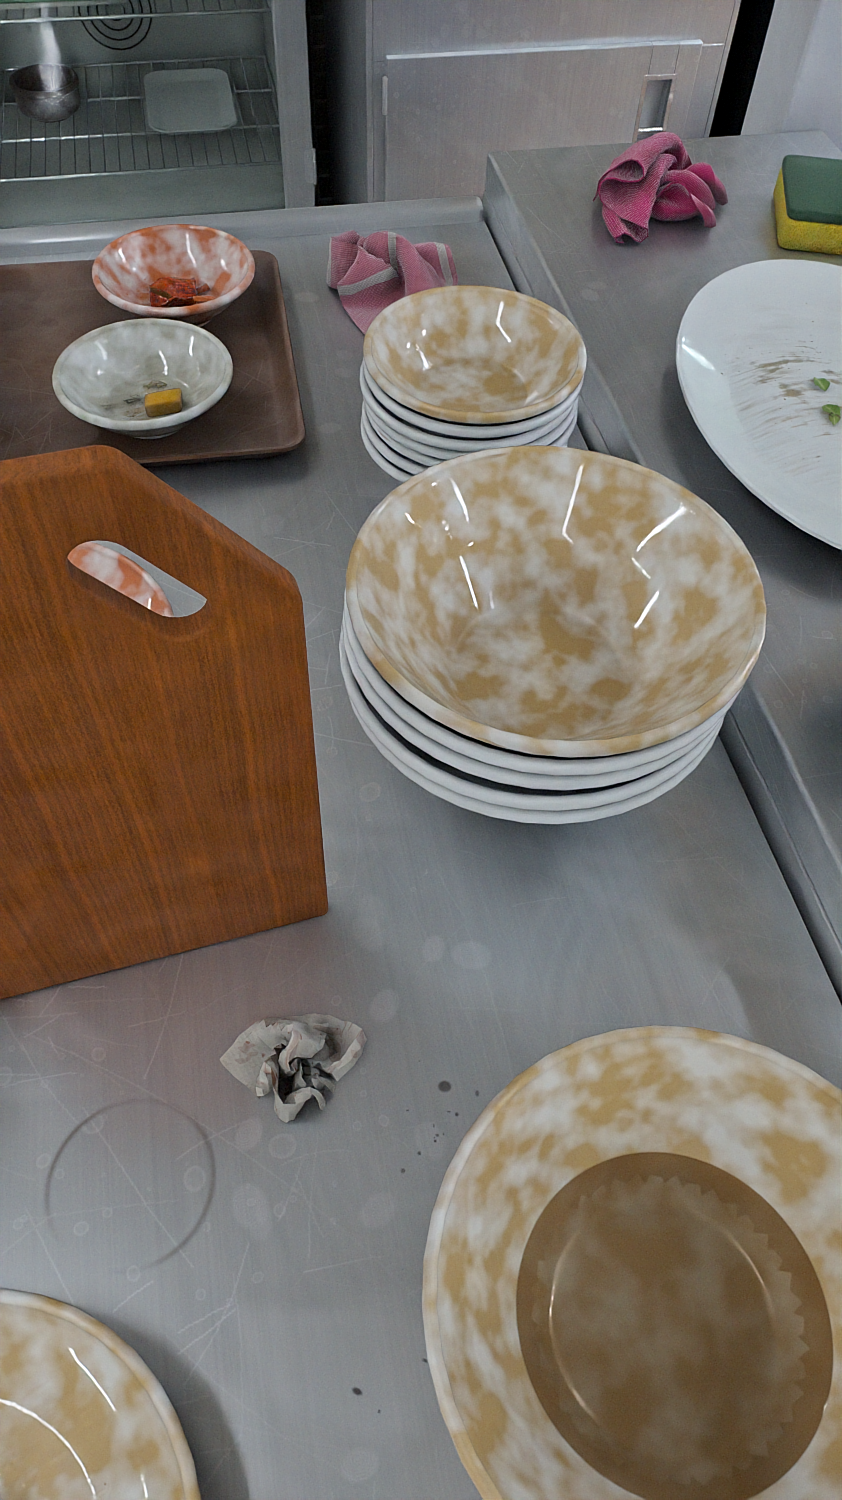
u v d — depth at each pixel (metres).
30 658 0.344
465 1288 0.392
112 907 0.479
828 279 0.793
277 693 0.395
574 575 0.579
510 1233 0.423
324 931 0.544
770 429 0.704
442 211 0.946
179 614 0.668
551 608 0.585
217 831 0.456
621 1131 0.448
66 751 0.385
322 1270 0.451
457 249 0.932
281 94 2.071
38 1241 0.454
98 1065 0.500
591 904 0.558
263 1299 0.444
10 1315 0.417
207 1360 0.431
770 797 0.584
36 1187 0.467
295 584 0.359
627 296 0.807
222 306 0.809
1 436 0.758
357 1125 0.487
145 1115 0.487
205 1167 0.474
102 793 0.411
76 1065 0.499
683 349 0.730
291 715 0.408
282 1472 0.409
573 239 0.852
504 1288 0.414
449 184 2.032
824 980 0.537
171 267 0.864
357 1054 0.498
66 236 0.898
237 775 0.428
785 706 0.576
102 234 0.903
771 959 0.543
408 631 0.535
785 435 0.700
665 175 0.858
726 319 0.766
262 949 0.537
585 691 0.552
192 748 0.406
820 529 0.628
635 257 0.840
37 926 0.472
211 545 0.329
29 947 0.484
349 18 1.946
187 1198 0.466
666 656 0.541
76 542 0.313
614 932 0.549
